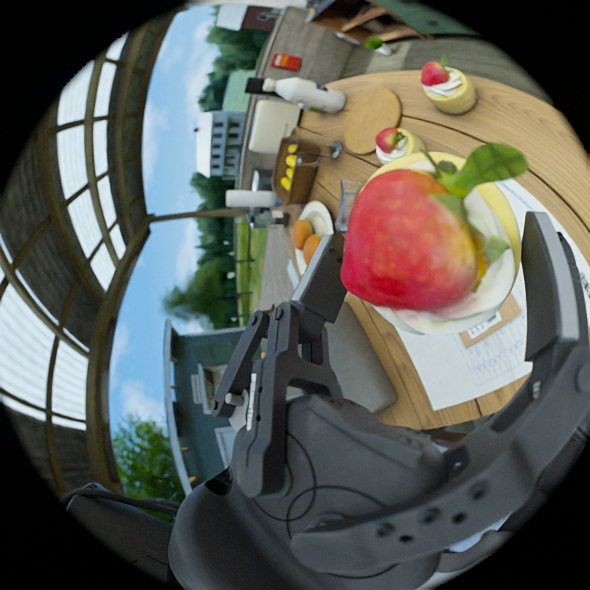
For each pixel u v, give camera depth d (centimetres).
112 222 121.0
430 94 8.9
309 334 7.3
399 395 28.1
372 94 19.2
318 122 41.2
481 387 13.8
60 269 48.8
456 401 17.1
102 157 62.5
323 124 39.1
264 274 604.7
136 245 159.4
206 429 249.8
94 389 60.9
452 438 18.8
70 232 54.5
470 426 59.6
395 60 42.8
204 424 254.8
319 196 49.0
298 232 52.9
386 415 30.9
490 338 13.6
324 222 47.5
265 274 587.7
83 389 59.8
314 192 51.4
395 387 29.2
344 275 6.0
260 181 181.4
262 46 982.9
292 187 48.9
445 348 20.0
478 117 6.8
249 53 1088.6
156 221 198.9
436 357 21.4
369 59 60.3
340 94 25.8
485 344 14.2
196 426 246.8
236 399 6.8
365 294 5.4
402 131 16.2
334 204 42.6
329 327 36.0
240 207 240.5
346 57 76.6
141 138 105.4
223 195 4407.4
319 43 57.2
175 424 226.5
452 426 72.0
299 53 70.6
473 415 13.9
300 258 62.8
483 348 14.4
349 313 39.9
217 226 4934.0
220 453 228.1
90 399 54.3
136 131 92.8
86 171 47.5
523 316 9.4
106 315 98.4
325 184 44.9
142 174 146.7
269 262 515.6
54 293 43.2
